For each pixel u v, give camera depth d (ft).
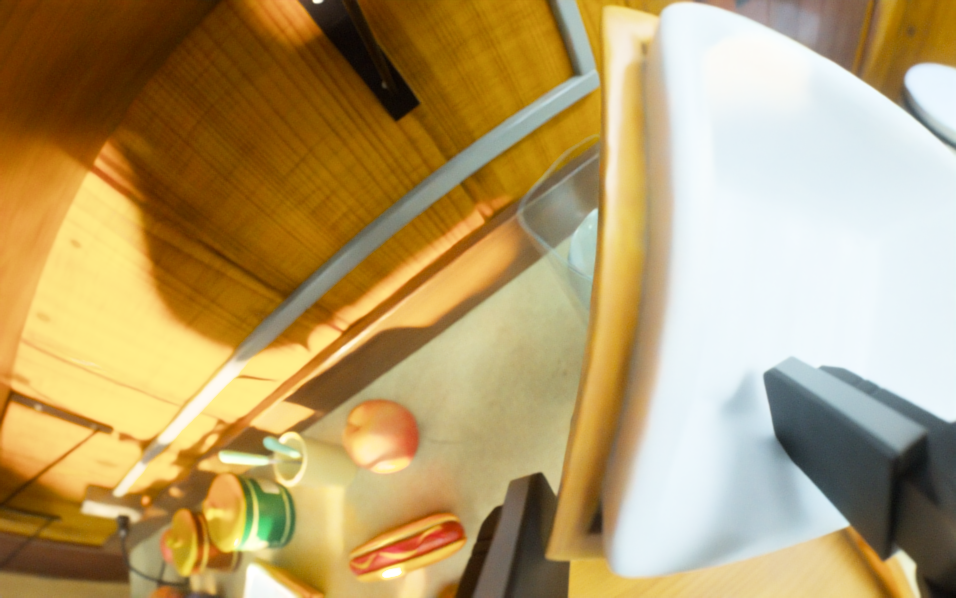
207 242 0.805
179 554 1.120
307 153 0.779
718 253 0.189
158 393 1.051
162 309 0.851
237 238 0.848
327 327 1.209
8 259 0.265
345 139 0.798
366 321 1.219
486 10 0.685
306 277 1.030
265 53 0.573
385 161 0.886
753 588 0.496
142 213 0.656
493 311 1.325
